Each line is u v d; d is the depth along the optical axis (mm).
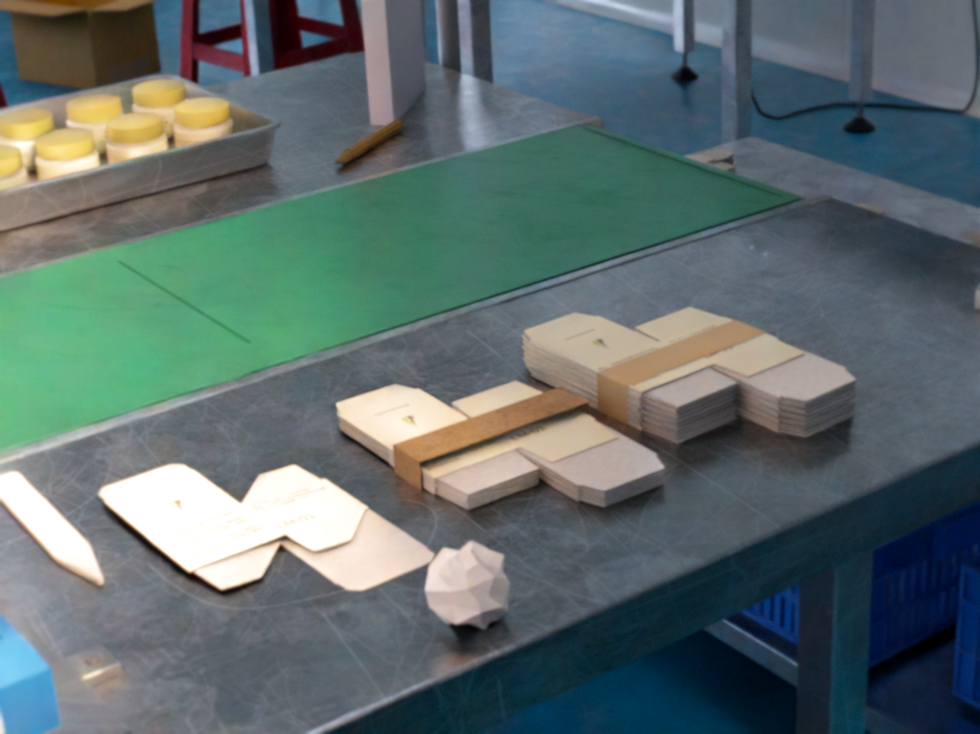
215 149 1699
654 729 2203
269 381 1299
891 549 1998
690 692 2268
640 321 1365
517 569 1051
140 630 1010
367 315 1395
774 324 1349
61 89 4923
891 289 1398
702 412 1192
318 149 1782
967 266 1433
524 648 984
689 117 4426
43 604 1039
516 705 994
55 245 1573
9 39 5456
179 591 1046
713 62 4860
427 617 1009
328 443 1207
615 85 4705
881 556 1991
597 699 2264
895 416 1204
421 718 956
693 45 4701
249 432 1227
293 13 4751
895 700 1993
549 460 1143
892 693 2005
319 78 2014
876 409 1214
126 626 1014
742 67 2525
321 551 1078
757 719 2211
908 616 2117
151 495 1140
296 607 1024
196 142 1745
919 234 1501
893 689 2012
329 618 1012
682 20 4659
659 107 4512
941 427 1186
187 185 1702
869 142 4191
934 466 1147
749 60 2528
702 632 2389
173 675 968
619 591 1024
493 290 1428
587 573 1043
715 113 4446
